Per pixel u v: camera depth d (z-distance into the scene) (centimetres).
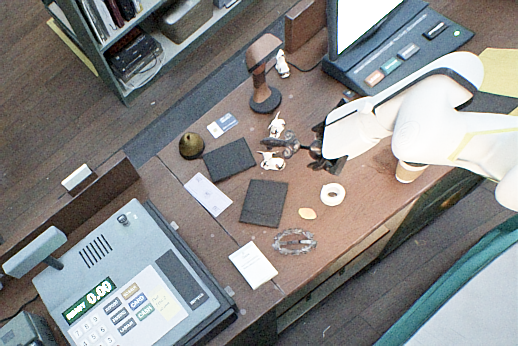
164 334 88.0
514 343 87.5
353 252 144.0
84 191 111.0
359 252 143.3
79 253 96.3
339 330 172.2
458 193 143.0
